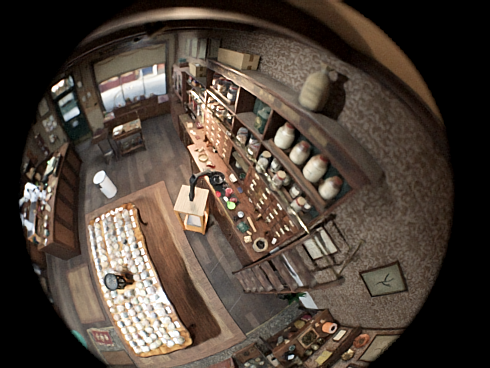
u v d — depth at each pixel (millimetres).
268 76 1126
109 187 2475
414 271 463
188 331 1221
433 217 349
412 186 491
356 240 1000
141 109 3784
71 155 2320
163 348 992
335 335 1144
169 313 1298
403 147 490
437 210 317
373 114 593
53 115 1734
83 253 1858
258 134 1338
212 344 1613
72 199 2135
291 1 176
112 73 2519
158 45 2674
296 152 1074
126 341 881
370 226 852
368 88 531
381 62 302
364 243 929
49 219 1194
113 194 2658
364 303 937
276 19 258
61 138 2510
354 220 987
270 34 838
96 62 1826
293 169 1150
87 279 1618
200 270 2322
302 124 865
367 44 227
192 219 2538
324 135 762
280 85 1009
